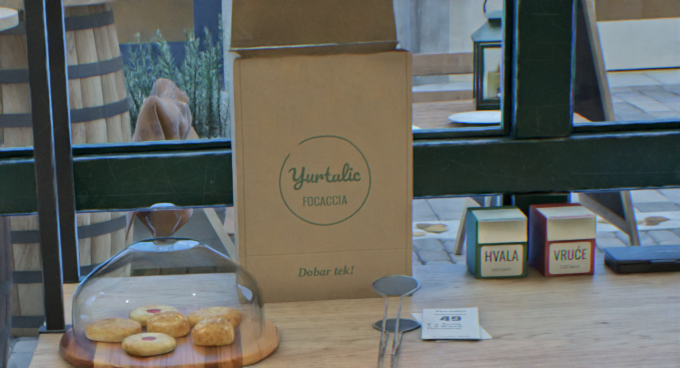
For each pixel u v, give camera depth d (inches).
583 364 61.48
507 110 77.11
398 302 71.34
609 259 75.36
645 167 76.29
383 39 72.47
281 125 70.07
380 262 71.79
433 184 76.93
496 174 76.67
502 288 72.73
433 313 68.89
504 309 69.39
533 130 76.08
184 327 65.63
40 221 68.03
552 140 76.12
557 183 76.68
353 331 67.33
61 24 74.14
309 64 69.30
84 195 77.75
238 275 73.90
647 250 75.41
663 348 62.91
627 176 76.45
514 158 76.42
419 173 76.80
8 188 77.80
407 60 69.20
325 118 70.07
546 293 71.53
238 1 72.36
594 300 70.04
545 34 74.78
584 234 73.54
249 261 71.80
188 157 77.02
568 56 75.03
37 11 65.53
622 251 75.47
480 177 76.74
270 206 71.09
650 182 76.49
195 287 75.68
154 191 77.56
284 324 68.87
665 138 75.87
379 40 72.48
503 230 73.68
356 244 71.53
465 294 72.06
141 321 67.42
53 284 68.80
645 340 64.04
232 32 72.52
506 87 76.80
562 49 74.95
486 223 73.63
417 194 77.10
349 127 70.12
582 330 65.80
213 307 67.81
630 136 75.93
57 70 74.74
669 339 64.01
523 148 76.26
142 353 63.31
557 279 73.75
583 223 73.48
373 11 72.34
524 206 77.14
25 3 65.45
